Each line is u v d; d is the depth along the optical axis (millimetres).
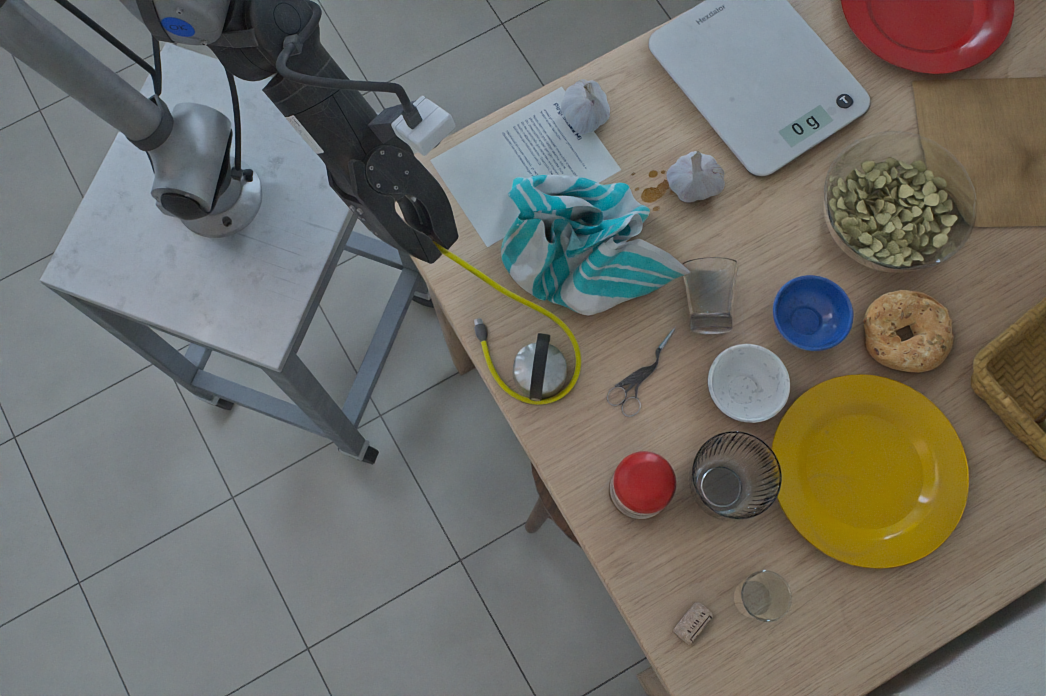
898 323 1071
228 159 1154
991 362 1052
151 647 1740
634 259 1055
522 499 1796
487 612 1744
